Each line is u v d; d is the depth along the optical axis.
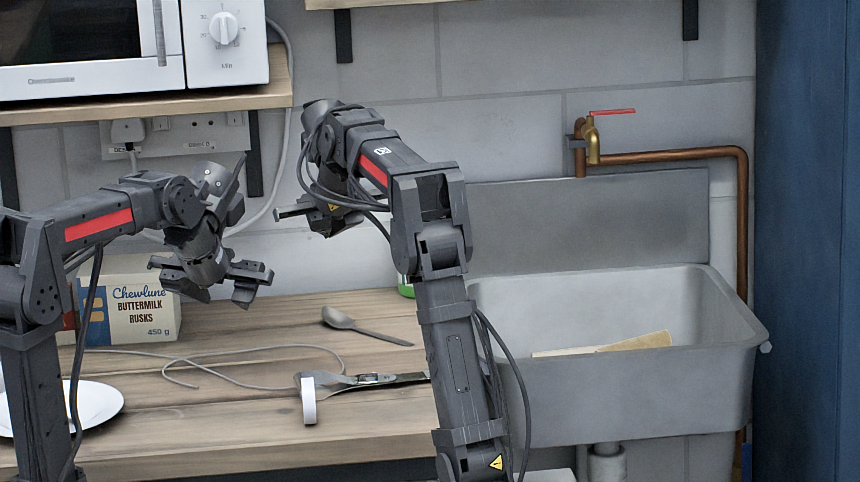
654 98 2.925
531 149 2.928
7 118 2.442
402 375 2.544
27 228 2.004
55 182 2.863
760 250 2.958
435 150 2.912
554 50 2.884
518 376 2.151
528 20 2.866
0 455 2.363
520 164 2.933
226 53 2.452
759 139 2.915
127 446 2.372
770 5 2.799
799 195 2.720
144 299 2.724
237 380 2.580
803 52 2.648
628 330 2.992
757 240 2.971
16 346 2.008
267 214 2.914
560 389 2.636
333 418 2.431
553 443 2.667
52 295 2.021
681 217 2.974
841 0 2.461
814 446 2.737
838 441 2.624
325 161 2.377
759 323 2.707
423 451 2.387
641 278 2.975
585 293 2.971
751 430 3.115
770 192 2.874
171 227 2.256
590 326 2.984
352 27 2.840
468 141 2.913
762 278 2.958
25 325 2.012
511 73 2.888
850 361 2.580
